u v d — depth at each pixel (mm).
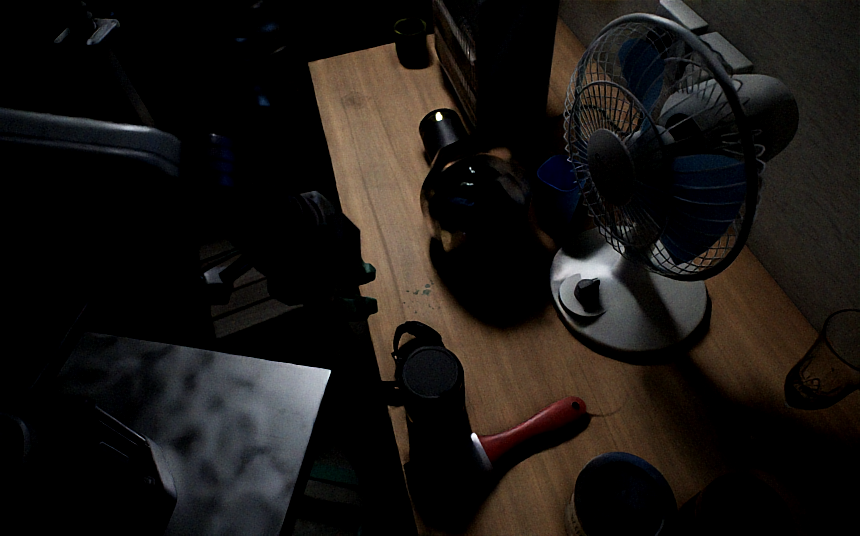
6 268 1650
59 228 688
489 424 663
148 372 897
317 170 1822
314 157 1862
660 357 696
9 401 645
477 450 627
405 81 1097
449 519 603
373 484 1289
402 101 1058
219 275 447
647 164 525
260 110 1509
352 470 1373
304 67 1491
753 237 773
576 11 1115
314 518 1440
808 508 579
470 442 634
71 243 689
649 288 716
